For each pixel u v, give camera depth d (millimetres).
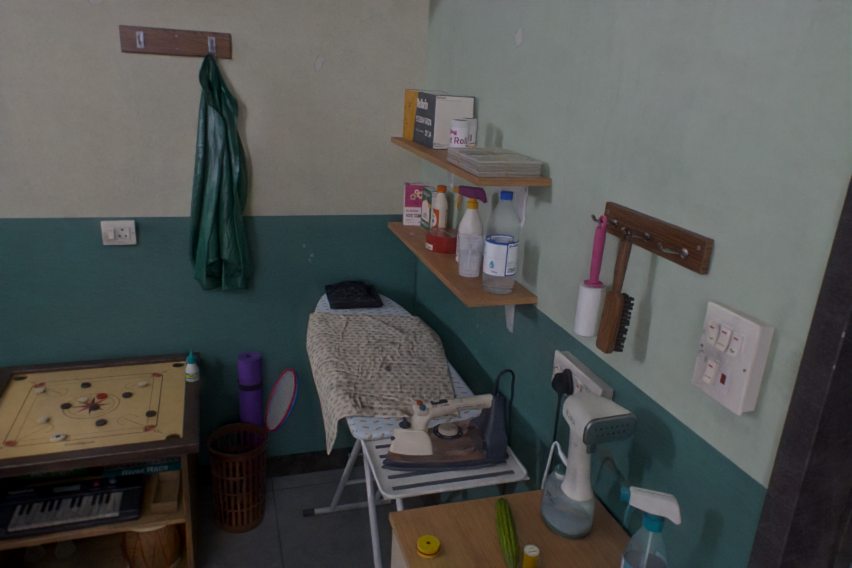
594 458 1434
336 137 2432
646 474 1257
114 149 2227
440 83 2297
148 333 2464
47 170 2189
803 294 901
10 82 2080
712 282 1065
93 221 2281
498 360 1915
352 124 2433
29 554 2225
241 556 2365
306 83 2339
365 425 1592
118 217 2300
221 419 2665
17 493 2073
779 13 921
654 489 1236
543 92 1582
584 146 1416
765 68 947
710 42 1048
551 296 1587
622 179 1288
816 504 932
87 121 2177
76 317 2369
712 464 1085
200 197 2221
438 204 2094
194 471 2379
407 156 2535
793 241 913
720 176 1038
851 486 942
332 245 2563
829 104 852
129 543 2110
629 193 1268
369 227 2584
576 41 1429
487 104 1909
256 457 2394
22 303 2301
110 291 2374
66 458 1836
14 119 2115
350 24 2318
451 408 1434
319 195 2483
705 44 1058
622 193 1290
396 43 2386
